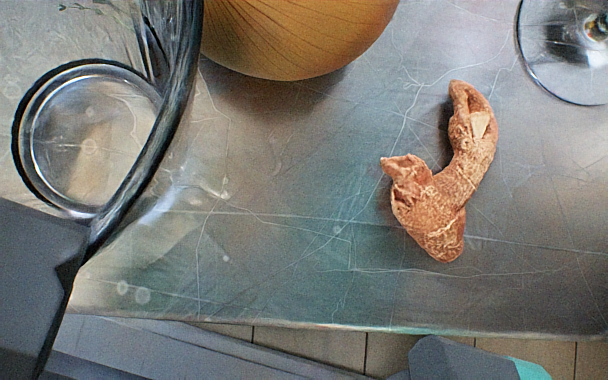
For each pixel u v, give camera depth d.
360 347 1.071
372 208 0.226
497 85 0.235
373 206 0.226
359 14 0.167
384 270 0.225
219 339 0.909
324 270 0.222
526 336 0.230
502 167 0.233
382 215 0.226
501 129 0.234
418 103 0.230
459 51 0.234
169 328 0.901
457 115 0.221
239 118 0.222
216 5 0.162
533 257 0.232
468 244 0.229
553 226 0.234
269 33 0.165
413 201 0.211
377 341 1.075
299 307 0.220
